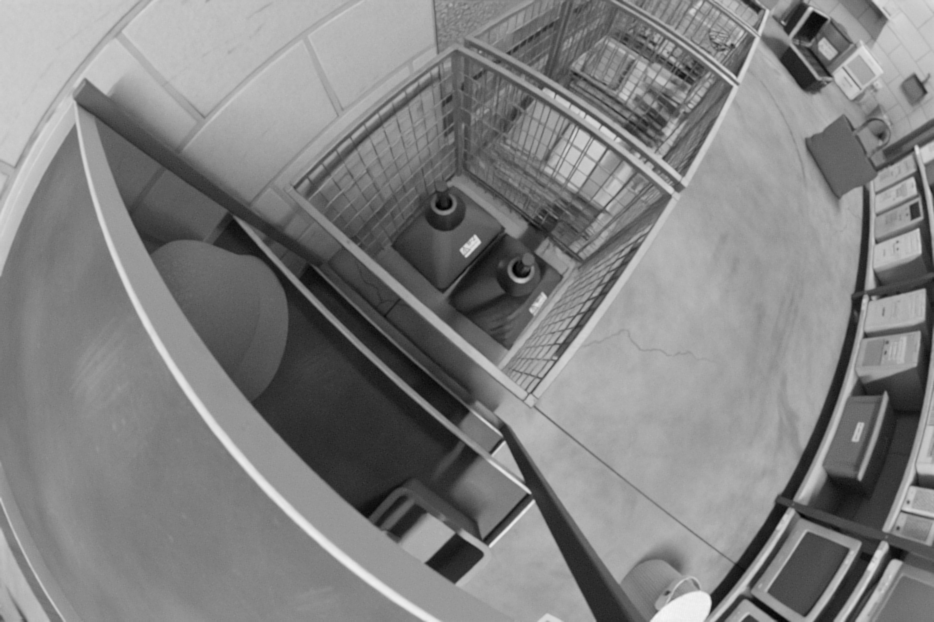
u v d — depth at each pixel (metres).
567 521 0.289
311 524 0.103
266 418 0.458
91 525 0.108
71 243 0.143
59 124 0.151
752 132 1.171
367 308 0.856
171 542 0.113
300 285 0.486
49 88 0.125
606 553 0.876
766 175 1.128
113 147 0.267
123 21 0.161
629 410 0.962
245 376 0.426
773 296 1.028
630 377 0.980
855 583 0.381
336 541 0.104
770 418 0.944
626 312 1.016
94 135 0.166
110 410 0.125
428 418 0.462
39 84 0.108
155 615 0.098
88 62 0.156
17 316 0.133
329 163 0.717
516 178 0.935
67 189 0.153
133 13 0.165
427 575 0.120
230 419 0.117
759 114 1.199
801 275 1.046
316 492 0.123
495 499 0.441
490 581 0.864
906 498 0.295
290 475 0.119
